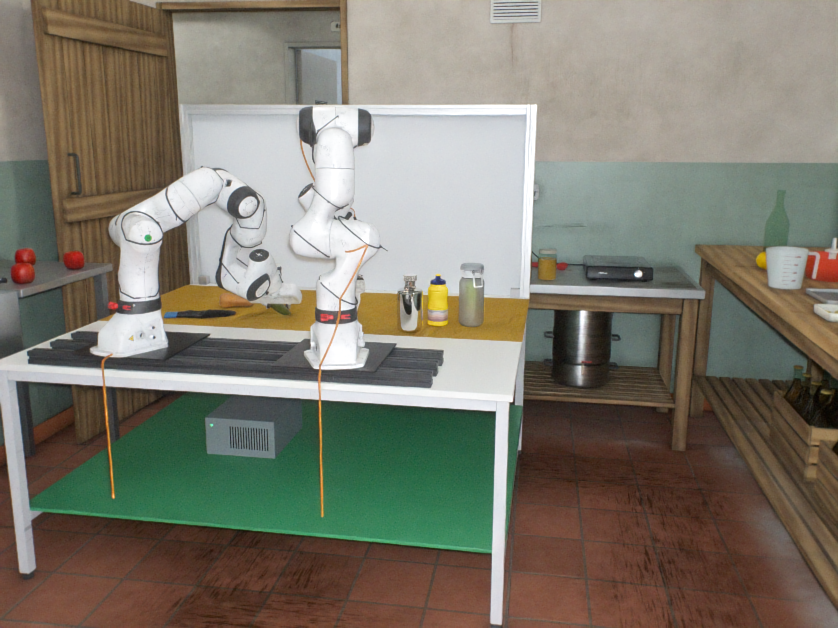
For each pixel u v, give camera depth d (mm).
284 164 3315
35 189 3399
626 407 3968
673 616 2250
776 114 3590
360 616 2236
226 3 3872
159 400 4036
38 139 3408
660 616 2249
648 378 3735
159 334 2275
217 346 2373
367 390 2073
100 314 3132
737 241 3739
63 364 2234
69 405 3708
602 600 2322
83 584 2395
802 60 3524
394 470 2666
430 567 2488
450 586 2385
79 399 3408
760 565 2523
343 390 2085
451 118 3149
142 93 3742
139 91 3718
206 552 2574
